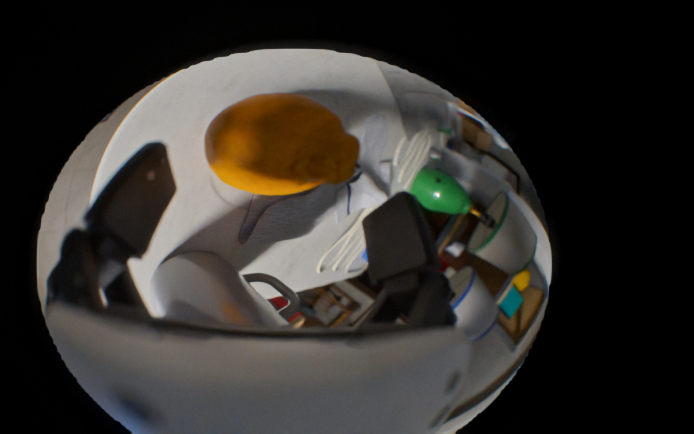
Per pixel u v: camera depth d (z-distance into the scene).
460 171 0.424
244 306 0.095
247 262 0.186
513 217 0.167
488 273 0.642
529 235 0.138
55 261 0.268
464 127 0.457
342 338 0.063
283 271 0.252
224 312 0.086
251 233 0.142
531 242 0.135
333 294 3.241
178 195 0.091
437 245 0.601
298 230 0.187
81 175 0.223
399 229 0.059
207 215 0.117
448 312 0.051
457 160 0.415
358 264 0.541
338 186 0.184
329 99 0.088
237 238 0.153
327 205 0.200
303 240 0.228
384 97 0.104
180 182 0.085
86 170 0.231
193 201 0.101
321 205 0.191
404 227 0.056
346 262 0.412
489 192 0.357
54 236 0.224
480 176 0.365
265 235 0.156
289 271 0.264
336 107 0.099
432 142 0.289
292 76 0.055
